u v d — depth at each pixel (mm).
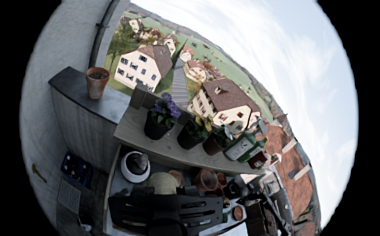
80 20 213
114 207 81
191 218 98
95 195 670
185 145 373
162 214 84
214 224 99
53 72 217
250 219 1047
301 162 7298
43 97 174
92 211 512
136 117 346
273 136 11172
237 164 536
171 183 224
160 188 199
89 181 663
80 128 484
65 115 395
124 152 528
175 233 52
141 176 404
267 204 382
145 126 318
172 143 371
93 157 709
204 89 26856
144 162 387
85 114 428
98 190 736
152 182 223
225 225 510
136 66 19460
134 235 250
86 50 510
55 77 246
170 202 101
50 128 306
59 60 234
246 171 544
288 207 699
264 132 421
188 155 377
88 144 591
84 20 252
